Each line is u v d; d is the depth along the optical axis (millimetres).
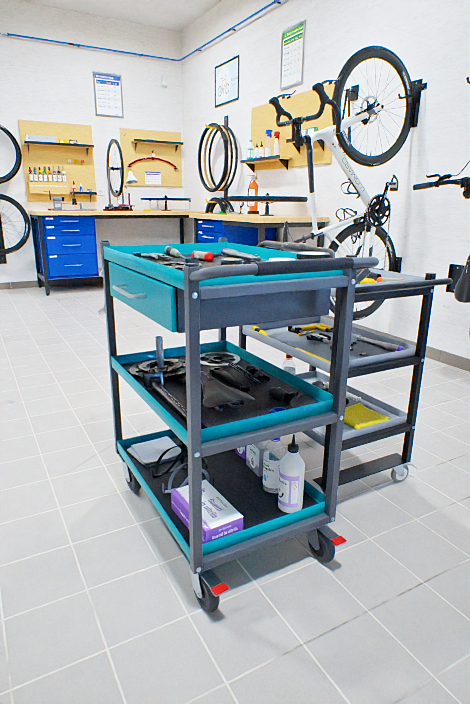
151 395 1399
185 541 1223
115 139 5466
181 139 6249
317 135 2831
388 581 1348
